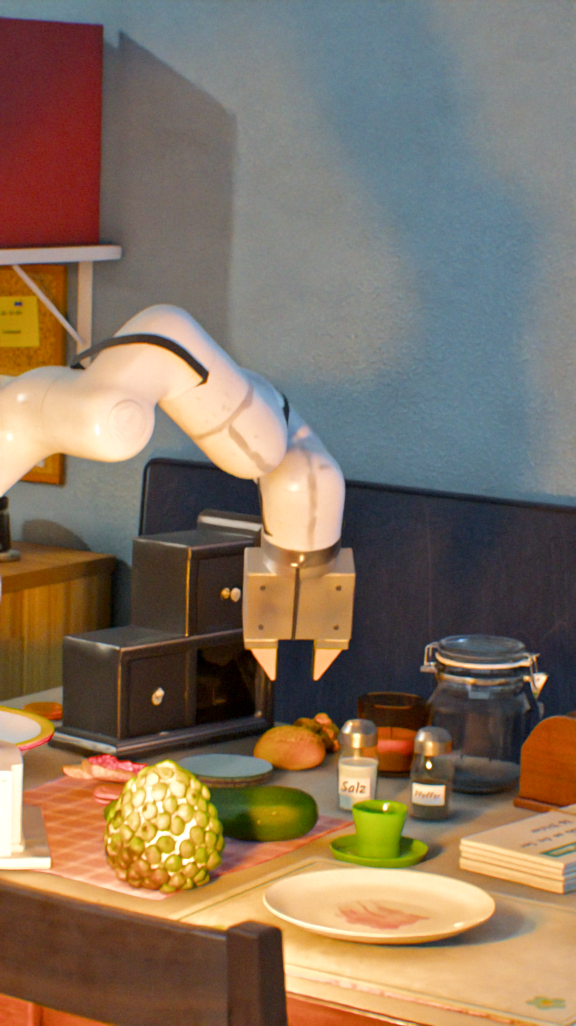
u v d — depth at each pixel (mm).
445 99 3684
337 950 2178
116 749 2779
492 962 2161
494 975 2129
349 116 3771
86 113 3946
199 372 2494
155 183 3964
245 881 2376
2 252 3784
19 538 4177
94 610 4036
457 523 3610
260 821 2478
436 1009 2056
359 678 3698
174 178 3944
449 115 3684
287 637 2705
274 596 2678
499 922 2268
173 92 3929
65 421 2474
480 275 3684
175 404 2519
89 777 2708
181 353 2481
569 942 2220
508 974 2133
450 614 3615
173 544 2859
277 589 2674
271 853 2465
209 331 3940
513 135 3634
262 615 2690
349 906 2278
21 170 3839
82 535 4109
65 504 4120
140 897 2319
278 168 3844
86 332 4058
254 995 1698
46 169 3885
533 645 3550
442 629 3622
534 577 3549
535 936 2233
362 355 3801
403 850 2485
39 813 2530
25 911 1796
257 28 3838
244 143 3871
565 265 3612
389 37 3722
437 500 3646
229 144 3885
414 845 2491
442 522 3623
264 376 3895
